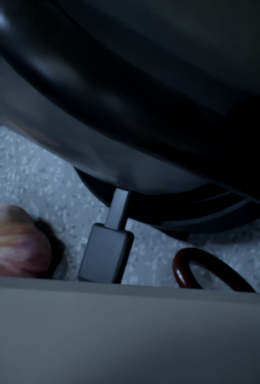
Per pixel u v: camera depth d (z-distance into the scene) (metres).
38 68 0.304
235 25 0.409
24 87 0.387
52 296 0.190
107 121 0.311
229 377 0.173
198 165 0.342
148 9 0.380
